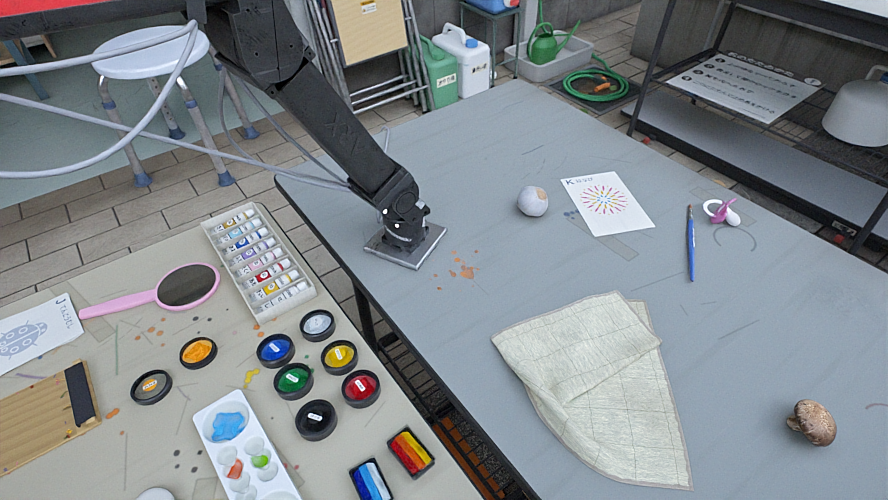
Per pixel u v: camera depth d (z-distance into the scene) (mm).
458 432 1296
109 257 1819
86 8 345
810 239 744
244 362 668
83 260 1812
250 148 2297
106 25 3406
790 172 1935
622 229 769
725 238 751
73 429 604
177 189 2094
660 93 2392
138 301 738
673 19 2568
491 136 964
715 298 671
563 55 2860
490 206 818
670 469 515
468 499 539
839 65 2081
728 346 618
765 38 2261
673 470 514
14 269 1790
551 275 708
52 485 561
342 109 527
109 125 398
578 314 650
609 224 778
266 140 2341
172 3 376
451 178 873
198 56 1865
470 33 2720
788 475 509
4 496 554
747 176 1952
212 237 826
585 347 614
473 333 642
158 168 2205
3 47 2637
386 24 2142
